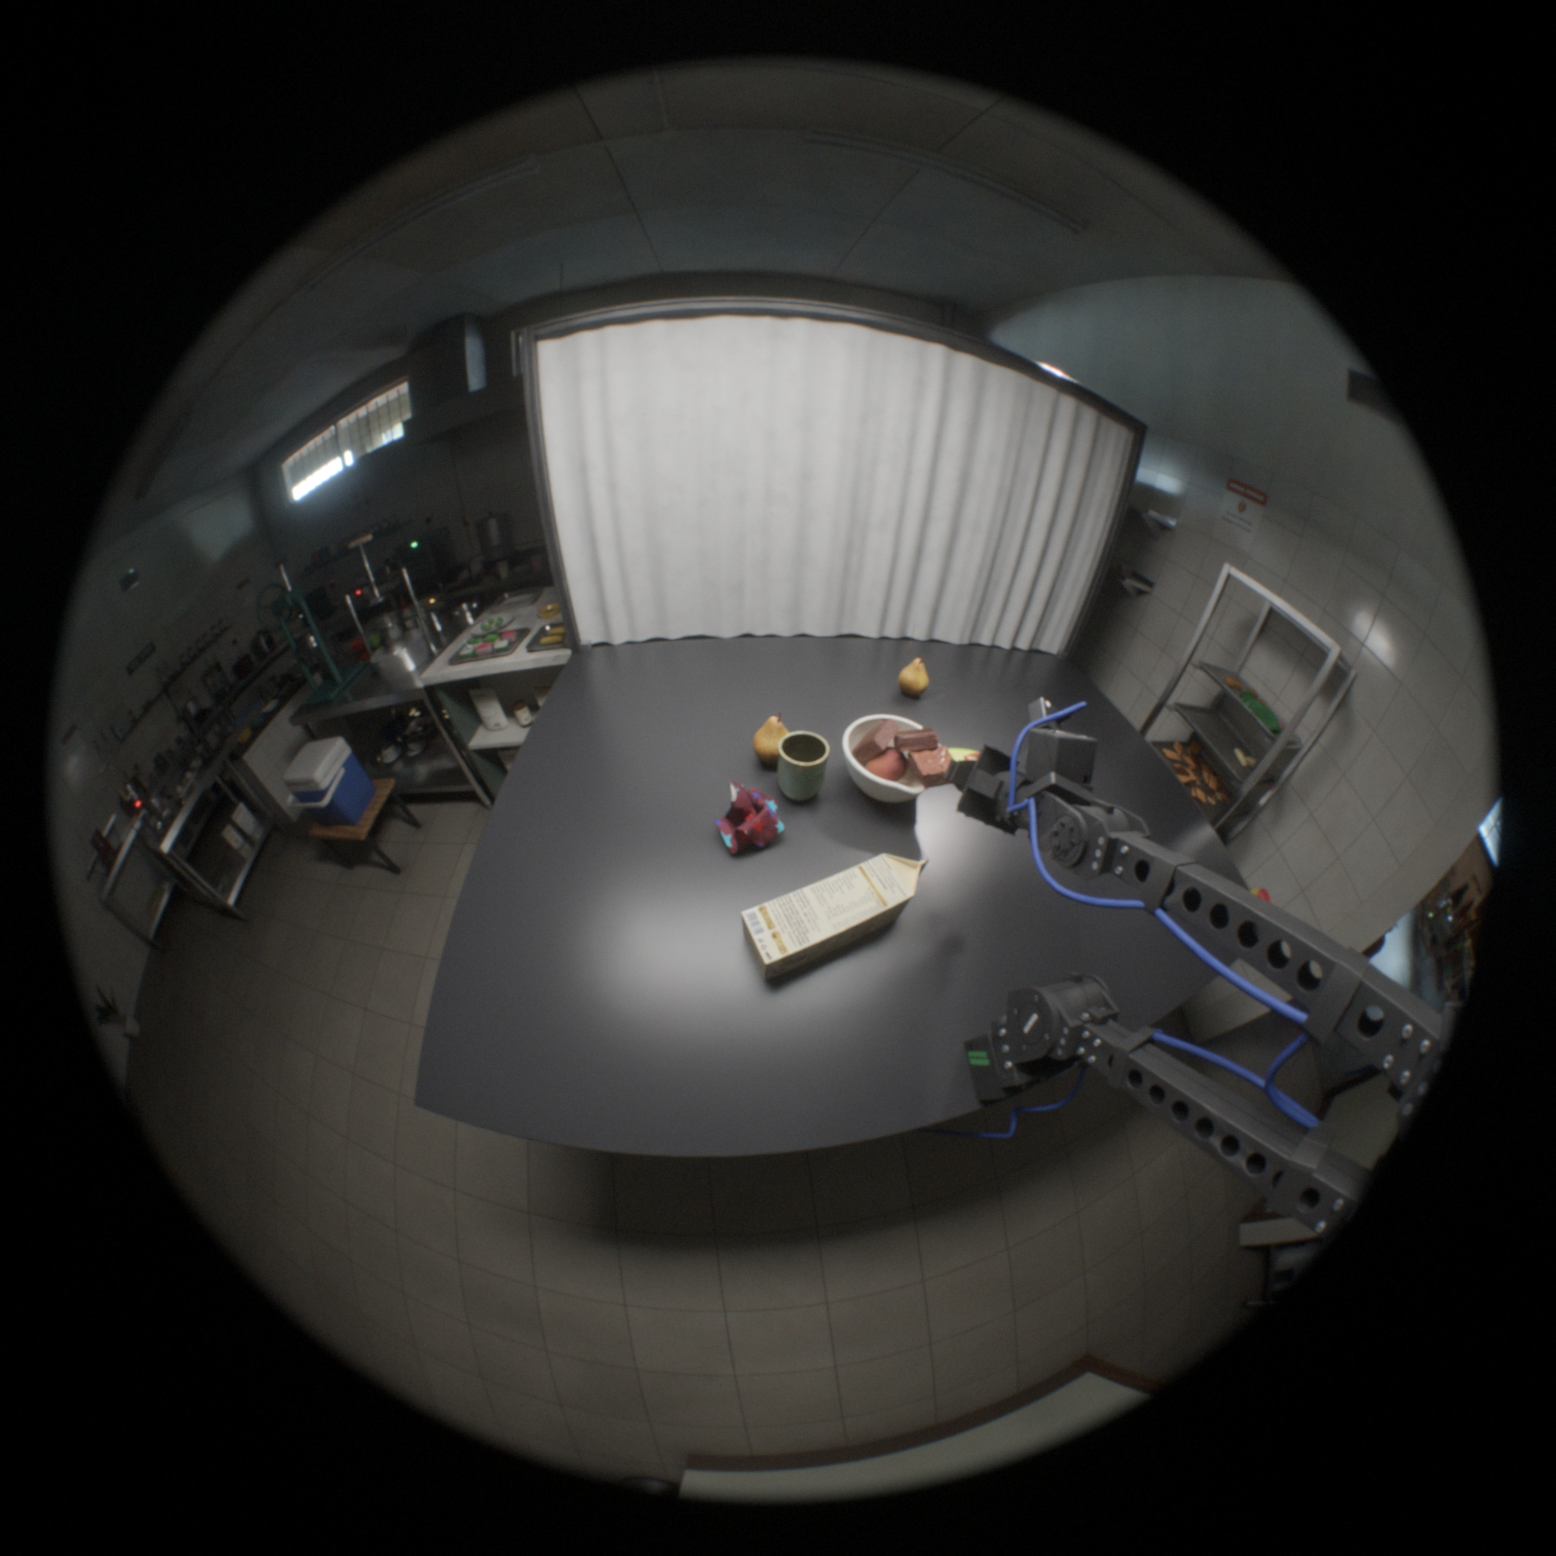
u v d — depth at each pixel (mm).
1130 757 828
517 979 442
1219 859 585
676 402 651
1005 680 1035
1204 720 923
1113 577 1445
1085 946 489
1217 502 711
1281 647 630
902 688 916
